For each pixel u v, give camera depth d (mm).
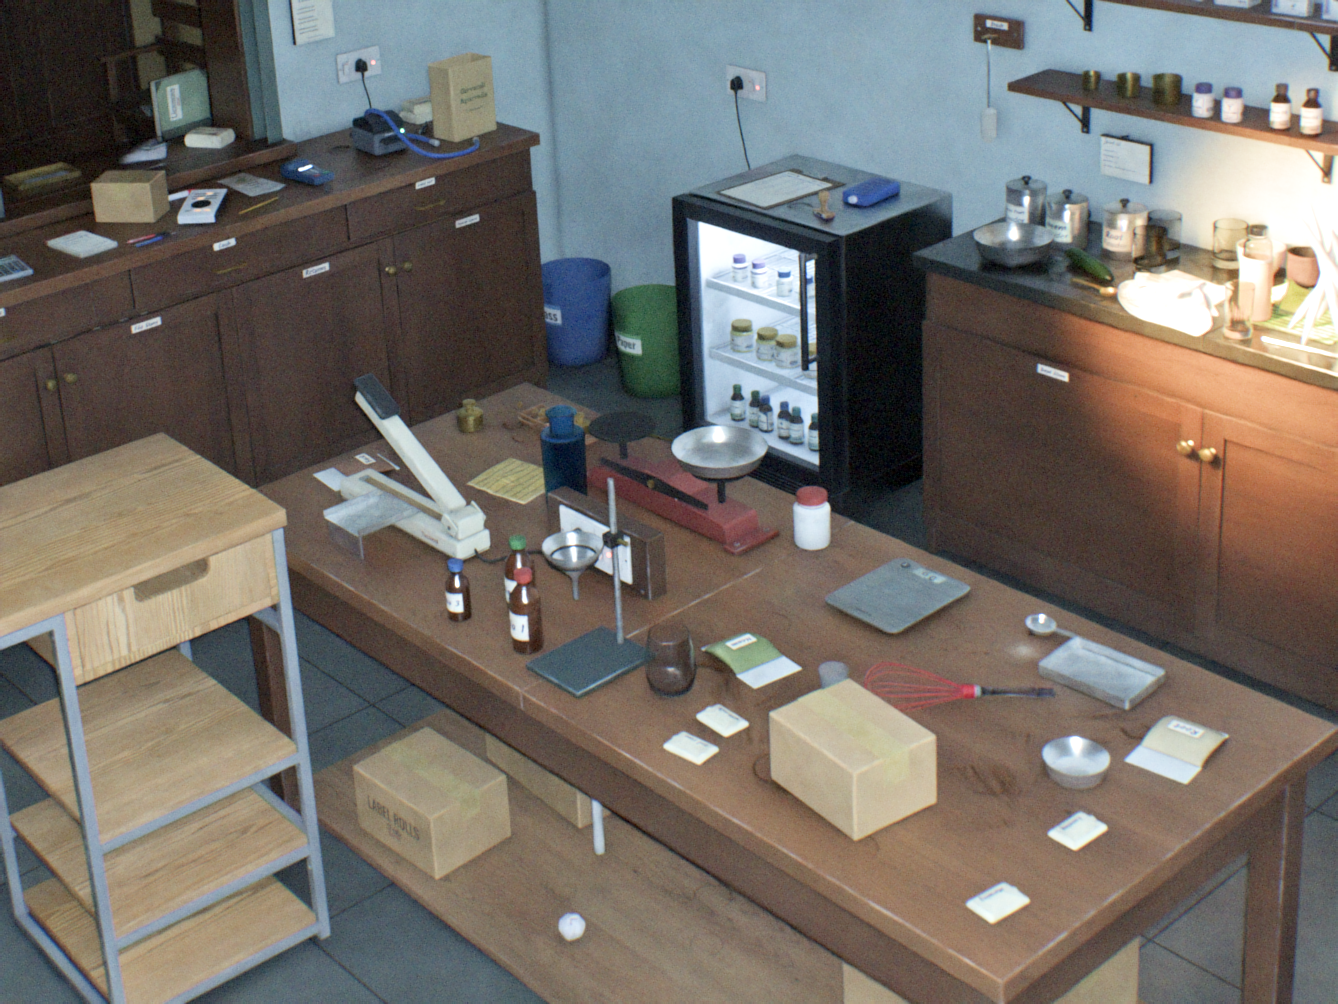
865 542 3796
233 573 3774
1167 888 2968
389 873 4061
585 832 4135
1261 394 4522
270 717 4257
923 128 5727
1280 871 3186
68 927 4105
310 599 3982
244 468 5853
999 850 2902
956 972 2709
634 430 4023
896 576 3632
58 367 5390
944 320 5214
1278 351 4455
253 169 6131
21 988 4033
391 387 6147
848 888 2845
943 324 5221
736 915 3857
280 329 5842
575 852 4075
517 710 3482
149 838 4059
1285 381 4465
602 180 6926
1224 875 4114
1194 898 4053
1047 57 5326
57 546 3736
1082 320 4863
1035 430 5052
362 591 3747
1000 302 5051
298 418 5951
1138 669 3315
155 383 5606
